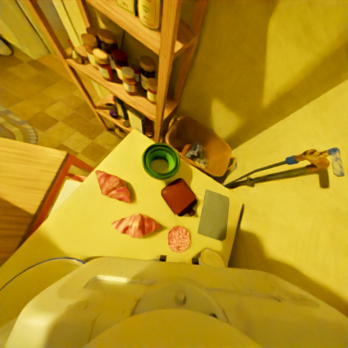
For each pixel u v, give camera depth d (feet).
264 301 0.165
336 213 0.804
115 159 1.028
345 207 0.782
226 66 1.661
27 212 0.986
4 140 1.080
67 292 0.198
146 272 0.284
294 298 0.211
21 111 3.256
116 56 1.726
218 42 1.498
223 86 1.891
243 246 1.287
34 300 0.181
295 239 0.923
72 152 3.355
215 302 0.173
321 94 1.453
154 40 1.143
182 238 0.976
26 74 3.594
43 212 1.083
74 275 0.250
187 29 1.413
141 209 0.974
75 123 3.619
